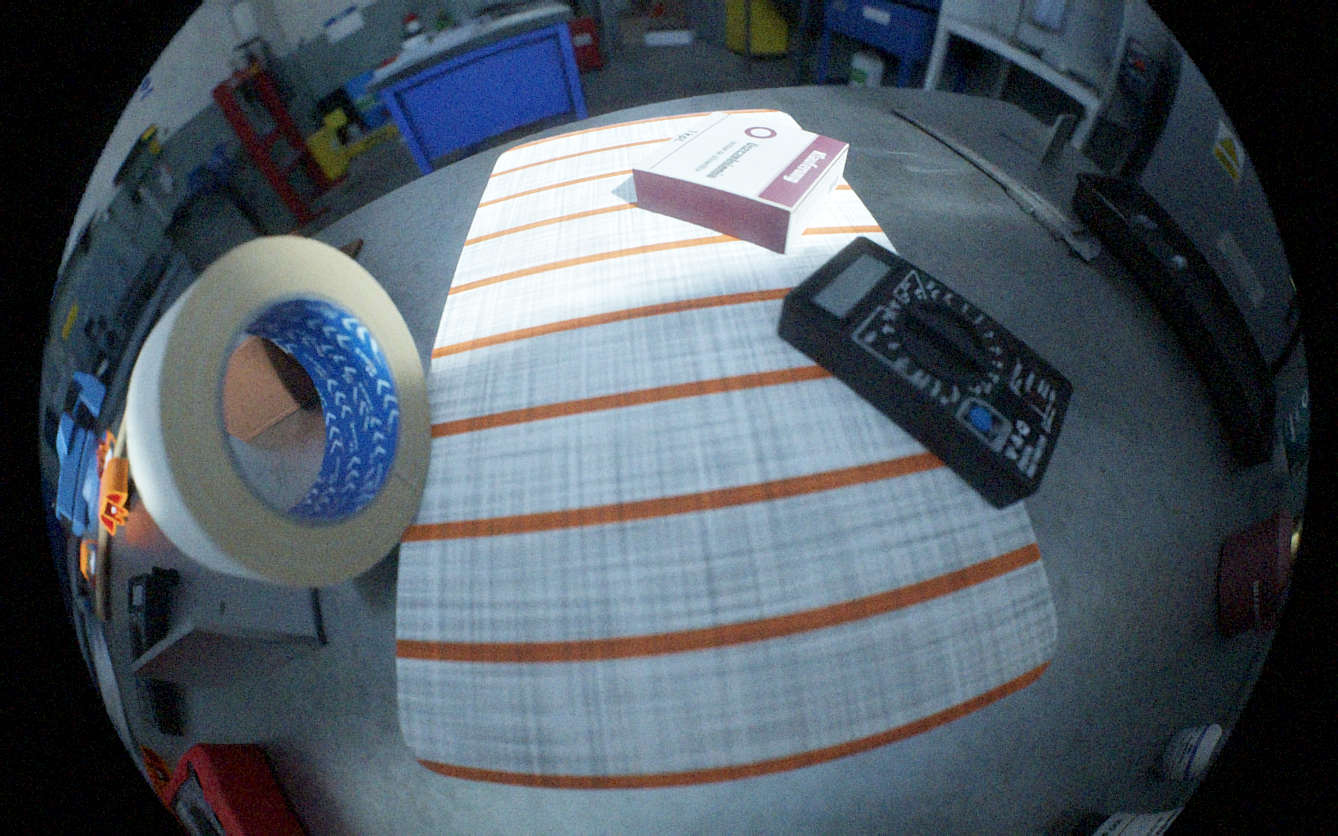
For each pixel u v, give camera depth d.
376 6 1.992
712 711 0.112
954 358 0.138
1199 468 0.118
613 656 0.122
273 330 0.112
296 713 0.110
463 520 0.148
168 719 0.078
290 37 1.691
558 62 1.129
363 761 0.103
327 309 0.112
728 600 0.128
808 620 0.122
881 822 0.087
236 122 1.274
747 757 0.104
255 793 0.071
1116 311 0.174
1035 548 0.121
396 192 0.302
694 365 0.172
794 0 1.729
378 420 0.144
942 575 0.123
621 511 0.145
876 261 0.166
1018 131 0.293
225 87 0.980
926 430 0.137
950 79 1.524
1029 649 0.104
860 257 0.168
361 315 0.124
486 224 0.241
